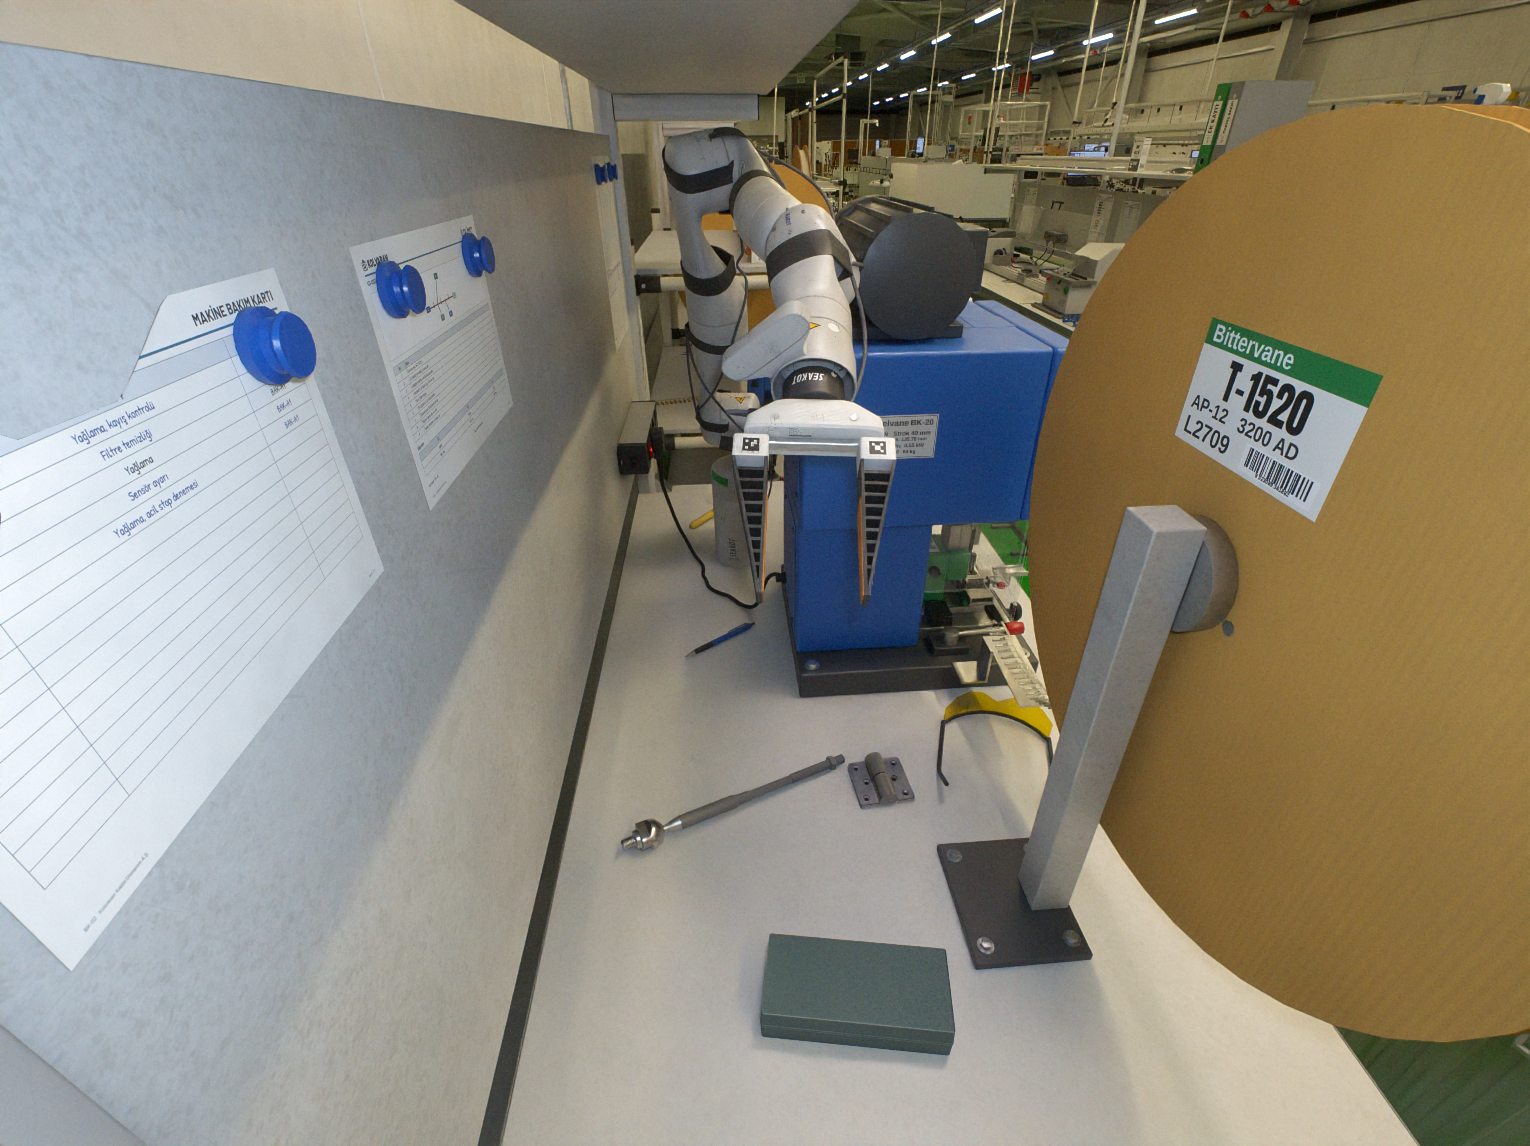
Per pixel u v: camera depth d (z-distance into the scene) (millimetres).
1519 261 306
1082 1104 583
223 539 249
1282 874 459
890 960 646
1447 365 339
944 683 1024
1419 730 362
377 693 351
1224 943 518
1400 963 379
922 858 786
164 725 219
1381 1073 1239
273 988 264
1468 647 335
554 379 754
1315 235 410
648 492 1636
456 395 474
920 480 854
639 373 1481
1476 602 331
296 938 279
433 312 442
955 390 797
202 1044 229
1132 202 3831
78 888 188
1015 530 1107
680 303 3666
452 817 434
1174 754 567
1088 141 9606
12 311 179
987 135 12149
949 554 1055
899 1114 578
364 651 340
